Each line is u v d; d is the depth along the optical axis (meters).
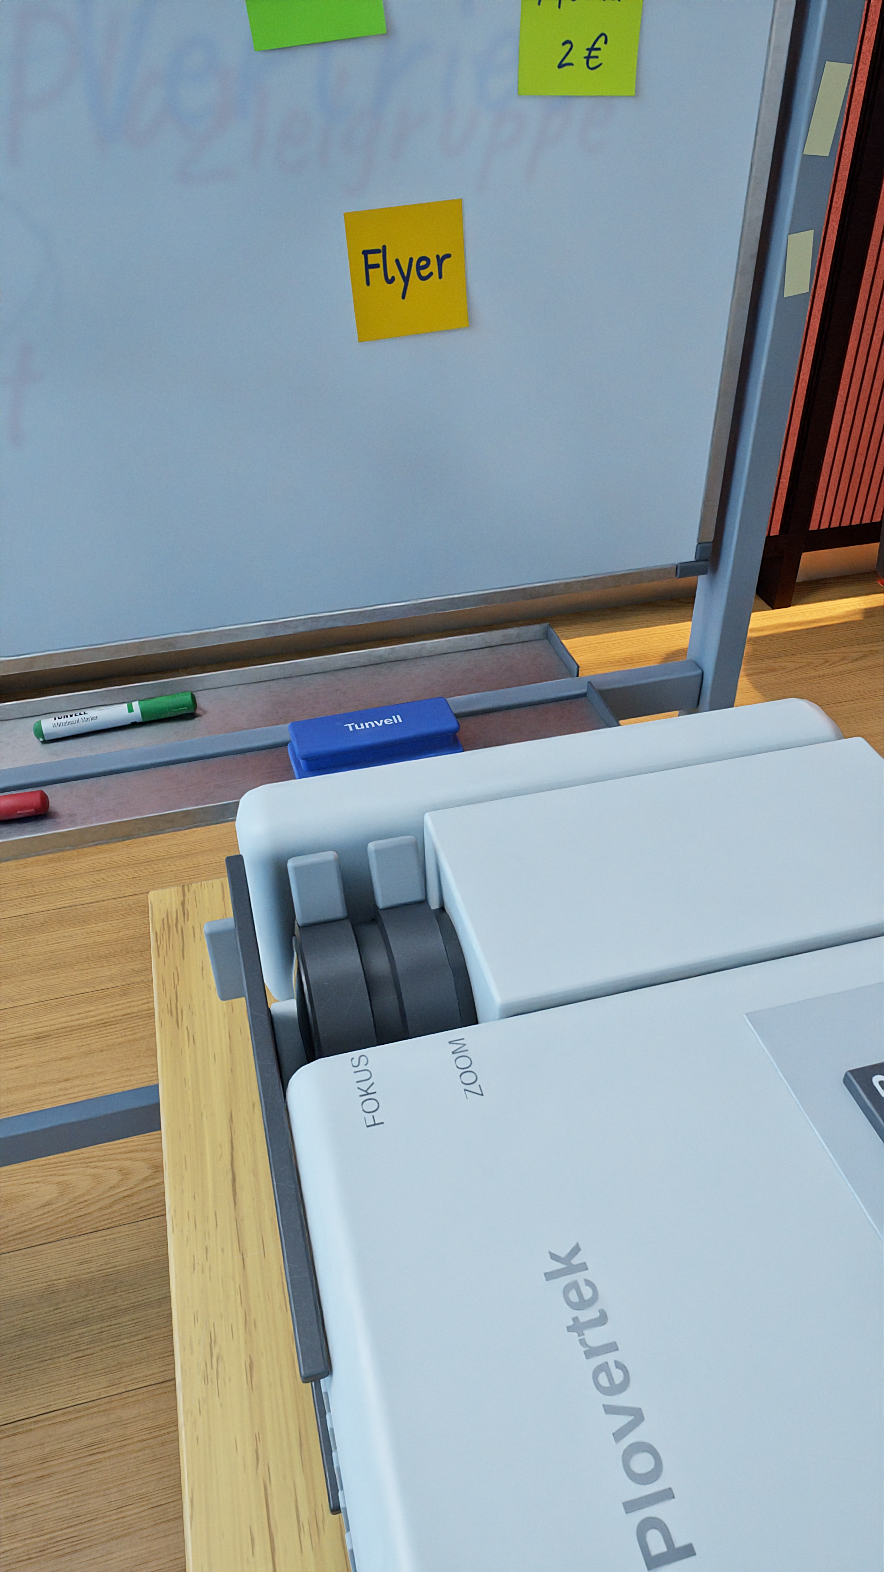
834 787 0.365
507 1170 0.250
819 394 2.301
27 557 0.726
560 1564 0.189
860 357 2.273
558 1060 0.275
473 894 0.325
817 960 0.303
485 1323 0.222
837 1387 0.211
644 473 0.815
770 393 0.785
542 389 0.753
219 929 0.350
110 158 0.603
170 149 0.608
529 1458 0.202
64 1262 1.323
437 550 0.807
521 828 0.349
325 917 0.332
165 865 1.904
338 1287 0.230
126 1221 1.365
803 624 2.568
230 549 0.762
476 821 0.352
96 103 0.586
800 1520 0.193
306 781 0.371
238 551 0.764
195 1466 0.293
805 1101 0.264
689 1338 0.219
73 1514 1.107
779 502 2.440
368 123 0.627
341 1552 0.276
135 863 1.909
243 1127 0.378
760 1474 0.199
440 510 0.788
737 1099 0.265
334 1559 0.275
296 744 0.812
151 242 0.633
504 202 0.673
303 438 0.728
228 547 0.761
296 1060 0.372
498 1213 0.241
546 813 0.355
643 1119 0.261
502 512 0.802
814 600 2.663
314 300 0.677
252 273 0.658
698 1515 0.194
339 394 0.717
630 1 0.625
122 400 0.682
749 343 0.783
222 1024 0.414
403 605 0.825
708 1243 0.235
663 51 0.646
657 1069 0.272
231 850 1.934
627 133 0.668
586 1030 0.282
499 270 0.697
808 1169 0.249
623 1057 0.275
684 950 0.306
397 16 0.599
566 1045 0.279
